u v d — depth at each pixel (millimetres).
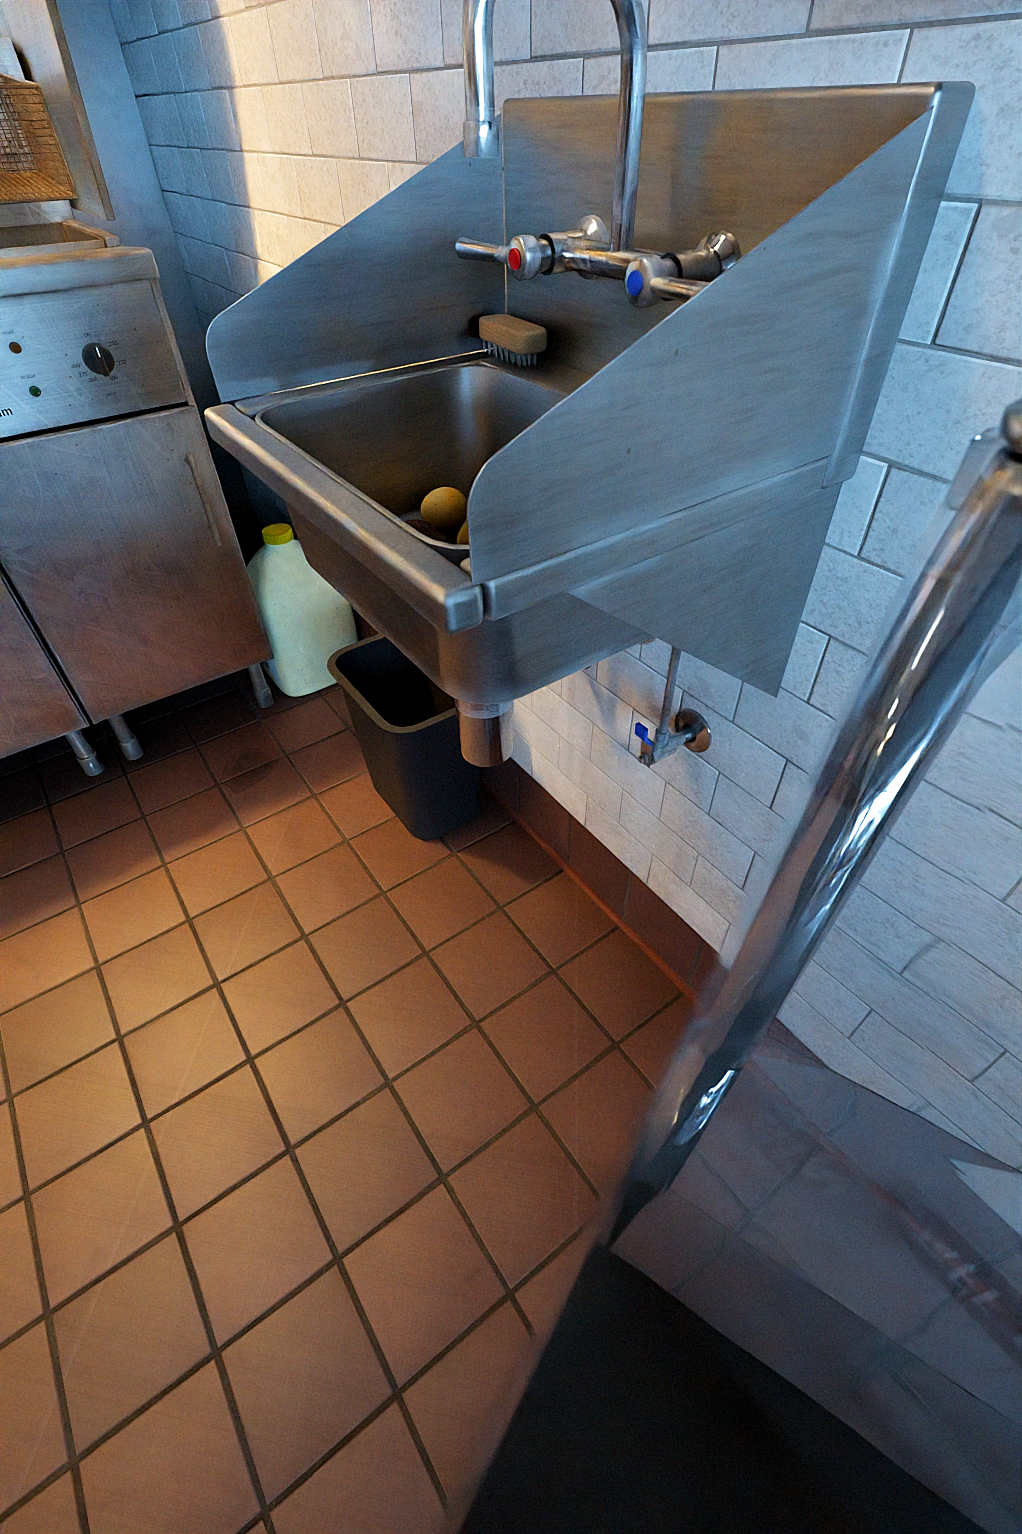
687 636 561
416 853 1366
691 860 978
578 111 579
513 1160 965
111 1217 925
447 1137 988
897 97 403
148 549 1293
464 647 487
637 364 370
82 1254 896
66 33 1408
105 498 1207
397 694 1442
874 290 447
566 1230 904
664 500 441
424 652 532
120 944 1230
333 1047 1087
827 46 456
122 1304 857
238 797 1488
